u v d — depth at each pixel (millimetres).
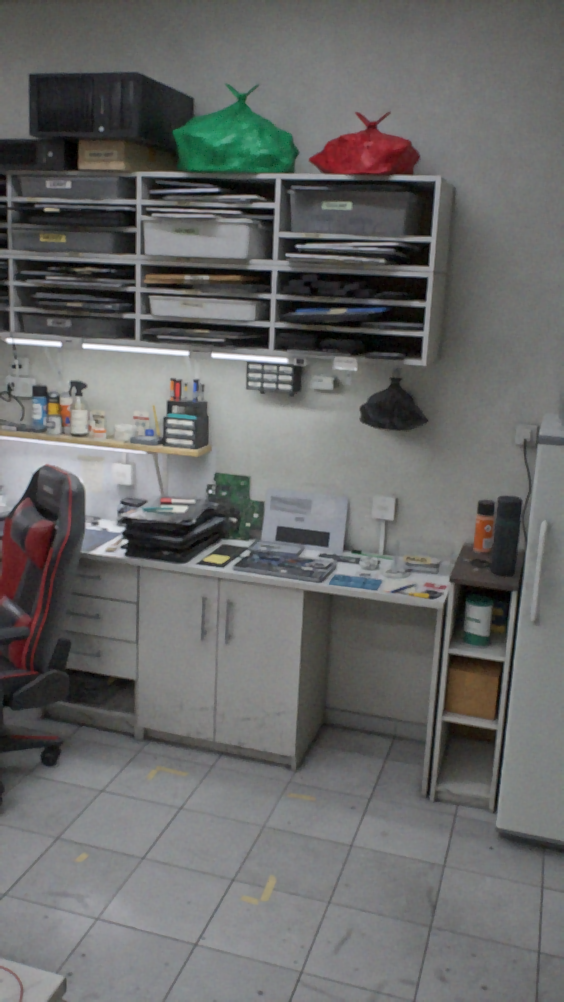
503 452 3398
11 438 3866
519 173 3186
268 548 3608
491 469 3424
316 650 3560
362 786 3368
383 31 3219
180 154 3162
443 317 3361
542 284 3239
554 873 2918
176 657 3477
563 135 3121
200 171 3133
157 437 3796
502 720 3152
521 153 3171
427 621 3620
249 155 3065
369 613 3684
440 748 3298
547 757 2935
